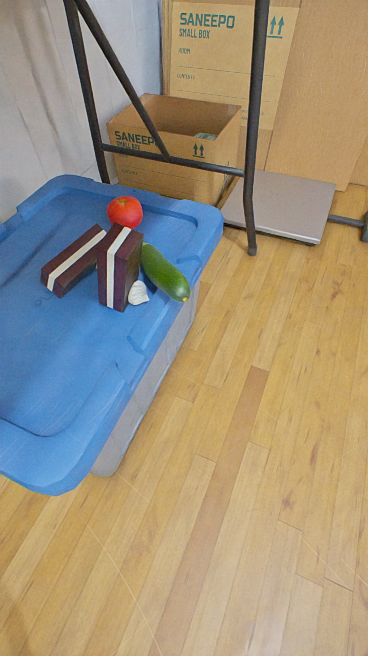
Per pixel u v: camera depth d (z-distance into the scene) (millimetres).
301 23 931
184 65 1104
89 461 364
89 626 486
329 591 501
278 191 1083
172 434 653
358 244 973
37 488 335
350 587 503
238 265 936
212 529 554
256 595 501
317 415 666
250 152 690
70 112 936
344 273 904
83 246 484
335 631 474
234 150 1093
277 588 505
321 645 466
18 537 556
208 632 478
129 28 1053
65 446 352
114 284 427
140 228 599
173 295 419
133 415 589
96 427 365
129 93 572
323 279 893
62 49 846
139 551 539
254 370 733
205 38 1039
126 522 564
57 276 454
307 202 1041
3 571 529
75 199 661
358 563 520
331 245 974
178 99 1082
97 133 813
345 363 736
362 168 1124
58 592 511
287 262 937
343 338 776
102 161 873
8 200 838
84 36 898
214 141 888
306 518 559
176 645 471
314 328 796
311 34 936
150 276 458
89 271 520
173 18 1041
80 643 475
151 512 572
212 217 586
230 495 584
